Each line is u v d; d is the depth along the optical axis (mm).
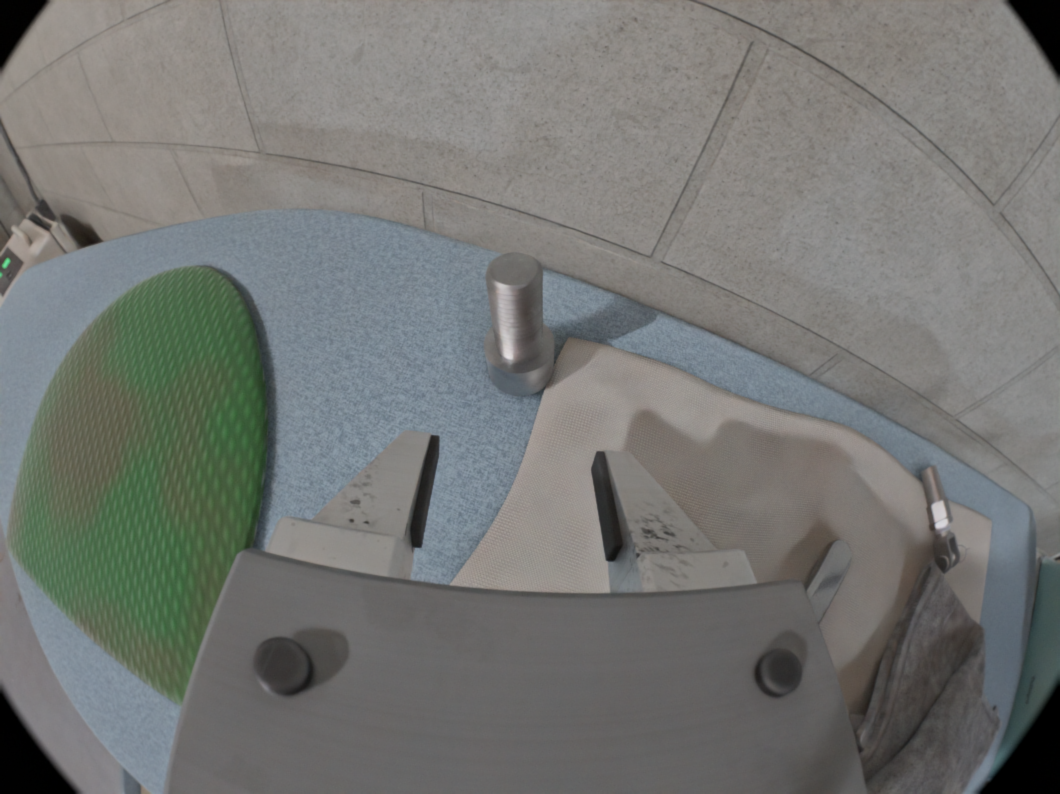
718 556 68
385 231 232
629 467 96
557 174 293
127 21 180
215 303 189
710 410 204
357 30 217
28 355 159
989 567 175
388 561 60
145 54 228
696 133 226
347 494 74
